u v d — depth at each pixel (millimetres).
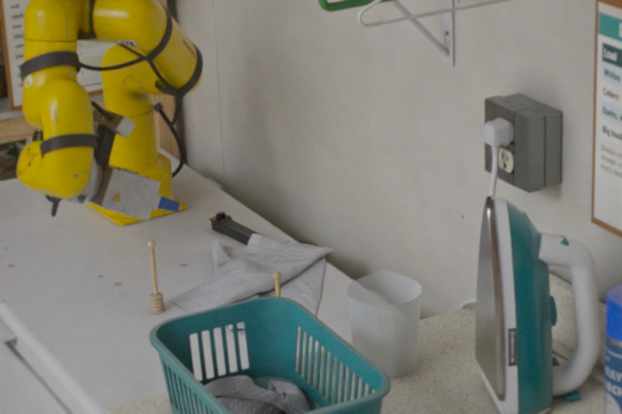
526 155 2142
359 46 2587
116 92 2744
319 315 2429
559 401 2056
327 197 2793
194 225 2769
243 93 3005
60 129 2449
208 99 3150
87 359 2328
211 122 3160
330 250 2631
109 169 2555
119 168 2569
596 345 2040
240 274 2520
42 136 2602
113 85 2741
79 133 2464
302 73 2780
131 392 2232
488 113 2200
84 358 2331
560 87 2140
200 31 3117
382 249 2659
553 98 2158
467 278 2445
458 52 2338
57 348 2364
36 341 2391
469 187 2387
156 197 2602
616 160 2043
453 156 2408
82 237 2741
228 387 2029
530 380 1998
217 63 3079
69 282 2575
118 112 2755
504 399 1998
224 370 2280
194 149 3262
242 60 2979
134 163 2785
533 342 1988
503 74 2249
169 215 2815
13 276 2605
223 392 2014
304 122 2811
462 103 2356
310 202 2855
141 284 2557
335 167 2745
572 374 2048
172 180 2837
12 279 2595
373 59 2557
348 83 2644
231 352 2330
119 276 2588
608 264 2127
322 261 2604
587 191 2135
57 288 2556
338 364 1997
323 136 2760
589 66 2076
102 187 2558
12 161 3639
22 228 2788
